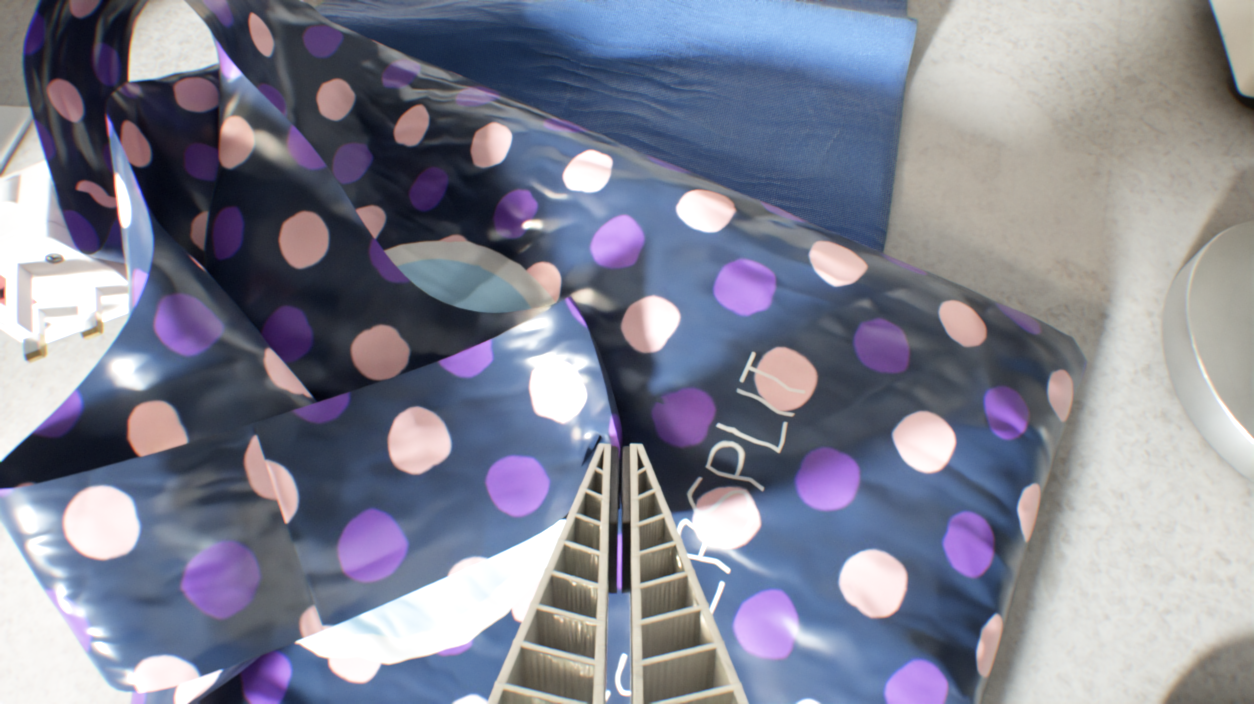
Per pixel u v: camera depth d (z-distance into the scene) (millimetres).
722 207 229
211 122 272
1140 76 310
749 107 300
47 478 177
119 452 183
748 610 195
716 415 207
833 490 199
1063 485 238
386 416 195
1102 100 304
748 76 307
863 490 198
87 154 256
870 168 287
